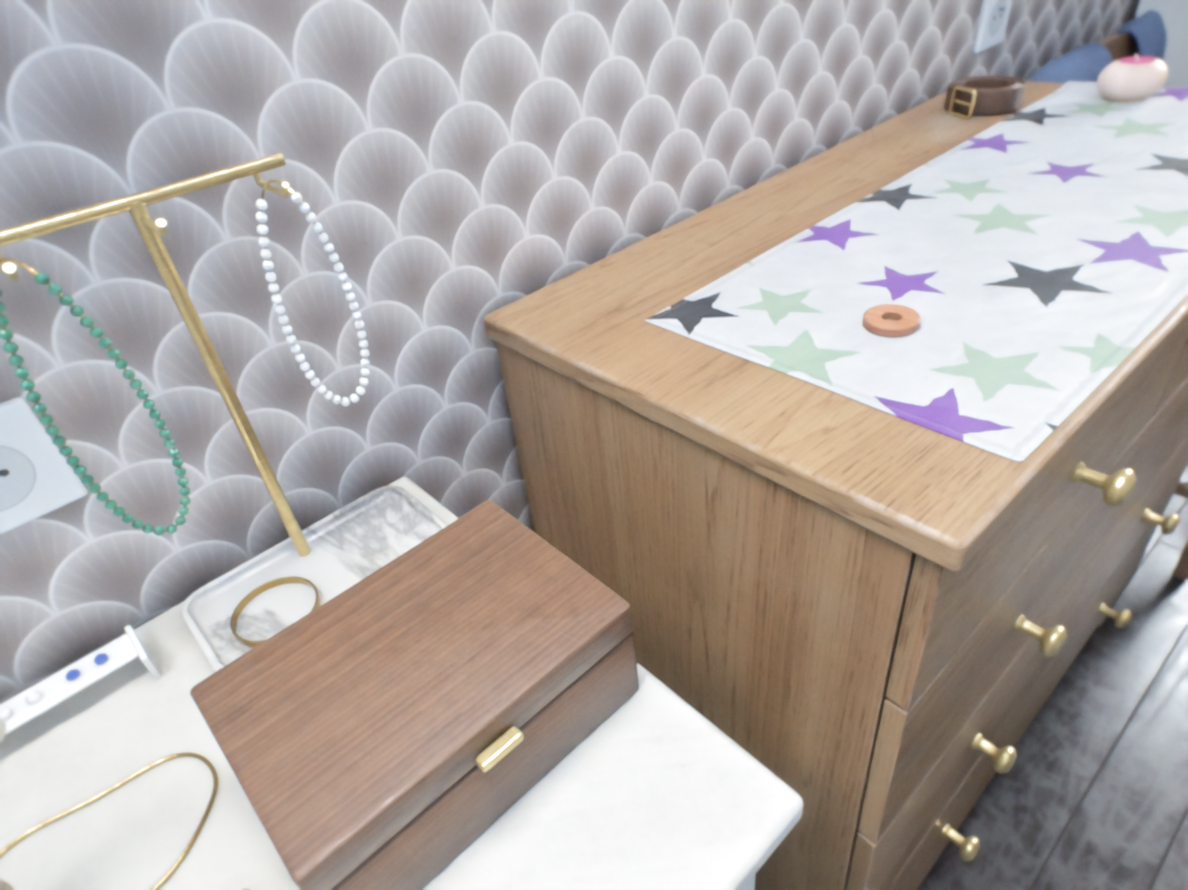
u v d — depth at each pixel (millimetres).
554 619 451
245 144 535
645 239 819
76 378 522
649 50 748
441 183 650
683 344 630
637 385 587
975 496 450
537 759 449
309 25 534
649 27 737
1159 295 608
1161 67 969
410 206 638
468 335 733
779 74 896
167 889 438
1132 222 717
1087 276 645
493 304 739
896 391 542
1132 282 629
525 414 765
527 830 440
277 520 671
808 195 870
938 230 752
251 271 571
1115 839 1110
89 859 457
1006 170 858
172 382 565
